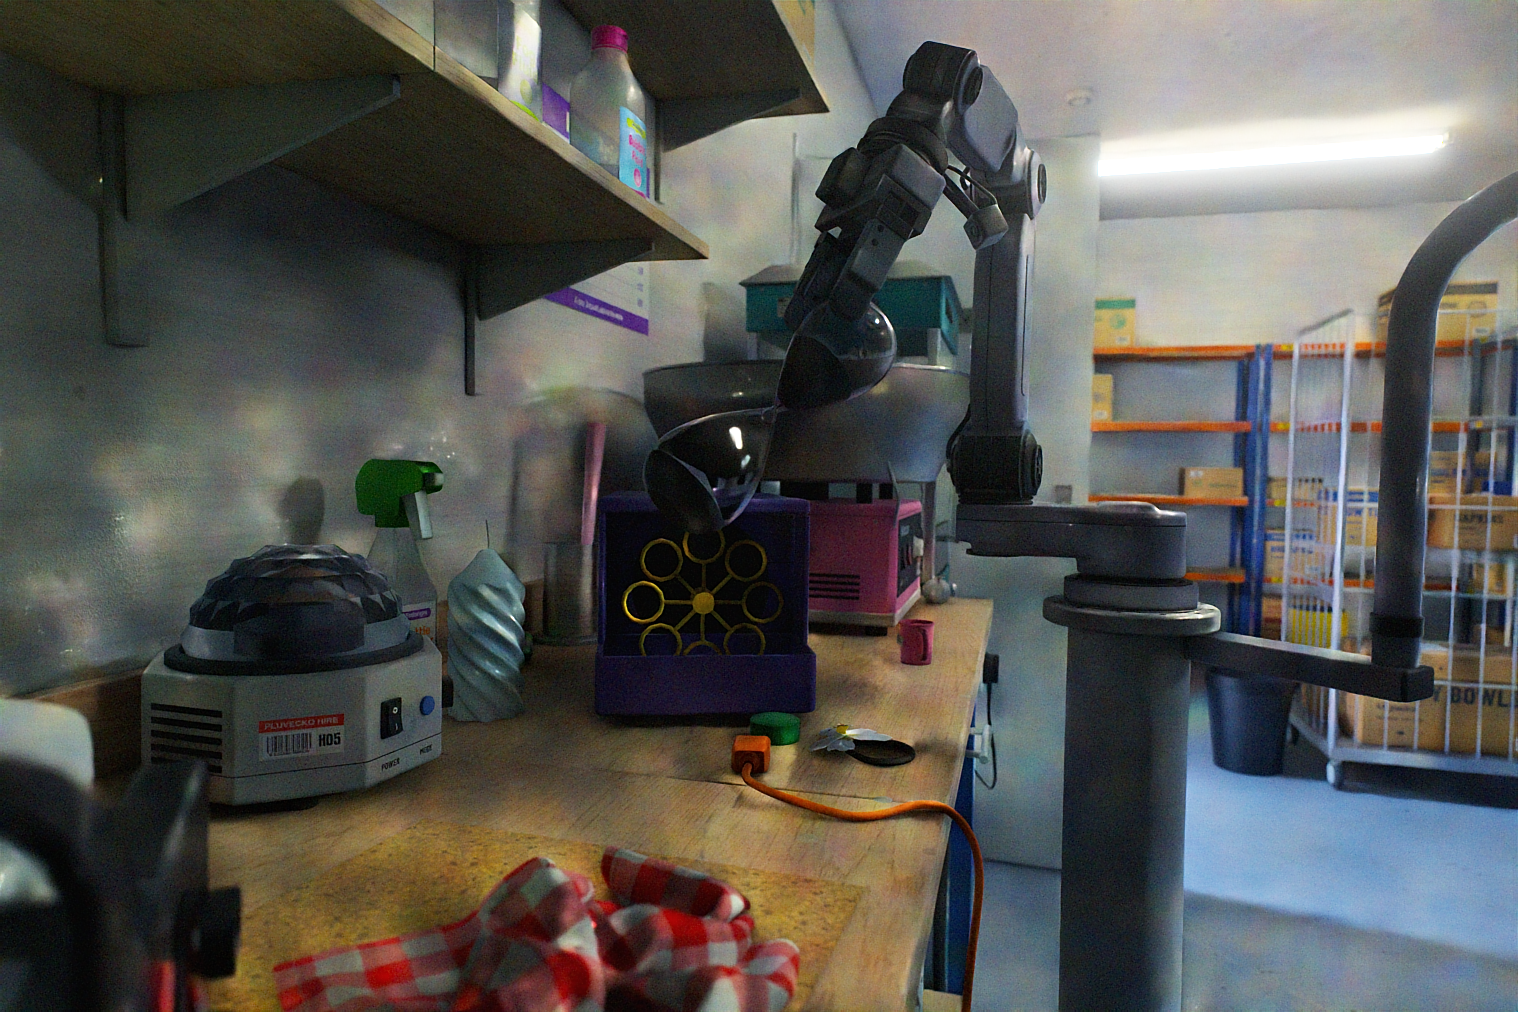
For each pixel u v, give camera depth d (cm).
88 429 72.0
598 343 156.0
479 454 122.8
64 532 70.5
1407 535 78.1
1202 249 597.2
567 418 146.1
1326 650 85.8
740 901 47.8
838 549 134.7
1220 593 602.4
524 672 108.4
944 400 135.2
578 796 68.4
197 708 63.3
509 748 79.6
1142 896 93.3
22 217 67.2
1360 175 515.4
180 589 80.1
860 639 132.6
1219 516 600.7
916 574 158.1
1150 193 550.2
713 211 211.0
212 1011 41.3
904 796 69.5
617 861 50.7
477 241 116.9
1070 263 262.3
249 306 86.2
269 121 69.6
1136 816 93.0
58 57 66.2
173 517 79.2
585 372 151.7
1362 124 441.3
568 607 125.2
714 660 86.1
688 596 97.1
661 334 182.9
